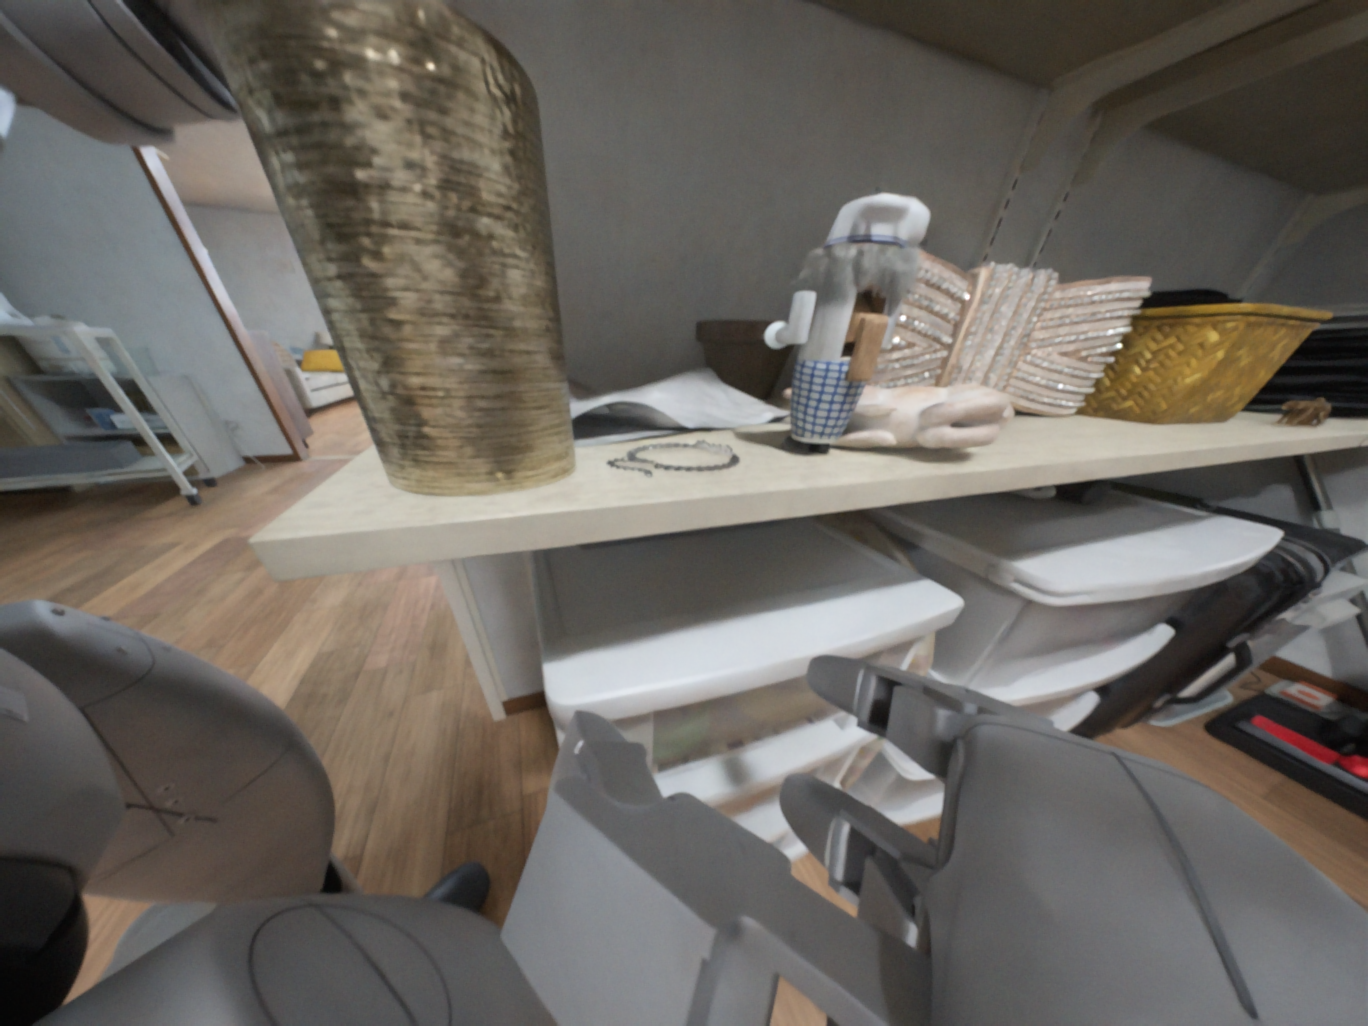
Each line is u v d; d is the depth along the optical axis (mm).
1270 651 767
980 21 393
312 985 84
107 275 1766
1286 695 882
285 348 4985
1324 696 875
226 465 2123
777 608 288
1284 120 531
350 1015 83
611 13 344
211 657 907
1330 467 849
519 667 736
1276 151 607
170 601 1092
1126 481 1141
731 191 444
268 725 236
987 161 521
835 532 416
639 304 474
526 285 118
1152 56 415
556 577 322
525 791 655
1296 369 493
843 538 403
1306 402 373
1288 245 822
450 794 647
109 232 1705
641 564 346
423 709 795
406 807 627
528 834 597
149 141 188
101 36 150
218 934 85
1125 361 374
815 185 469
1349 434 353
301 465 2307
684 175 422
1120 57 430
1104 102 507
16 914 83
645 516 143
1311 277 832
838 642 256
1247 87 472
